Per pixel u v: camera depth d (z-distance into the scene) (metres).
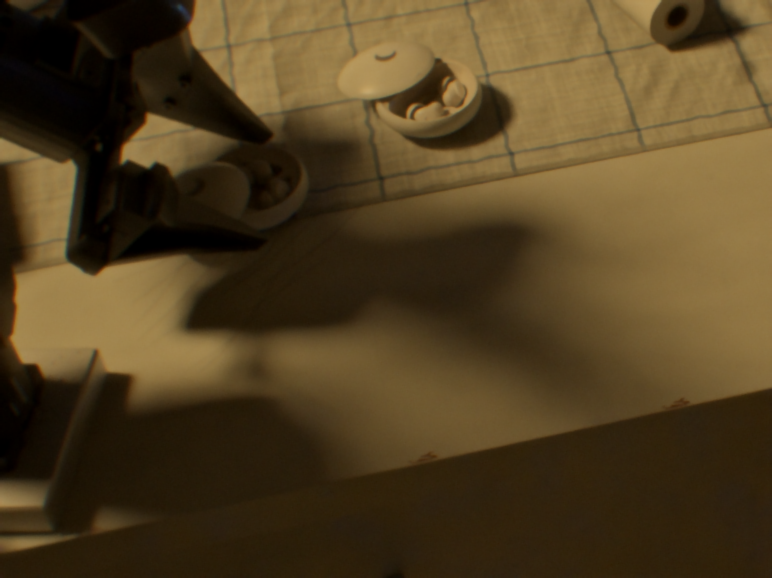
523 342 0.766
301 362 0.763
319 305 0.788
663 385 0.743
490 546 0.808
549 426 0.730
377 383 0.752
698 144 0.856
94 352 0.749
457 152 0.859
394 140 0.868
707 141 0.857
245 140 0.839
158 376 0.761
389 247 0.813
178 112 0.825
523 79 0.898
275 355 0.767
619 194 0.832
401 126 0.851
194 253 0.787
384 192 0.840
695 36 0.917
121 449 0.732
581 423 0.730
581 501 0.799
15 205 0.846
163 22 0.693
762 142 0.855
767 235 0.807
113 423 0.743
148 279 0.806
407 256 0.808
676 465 0.797
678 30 0.907
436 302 0.786
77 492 0.717
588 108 0.878
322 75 0.908
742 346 0.758
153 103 0.821
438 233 0.819
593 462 0.780
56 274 0.811
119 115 0.734
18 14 0.724
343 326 0.778
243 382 0.756
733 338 0.761
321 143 0.869
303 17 0.946
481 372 0.754
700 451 0.793
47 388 0.735
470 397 0.744
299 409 0.744
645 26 0.897
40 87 0.722
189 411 0.746
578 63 0.905
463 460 0.725
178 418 0.743
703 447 0.792
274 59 0.920
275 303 0.790
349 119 0.881
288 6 0.954
